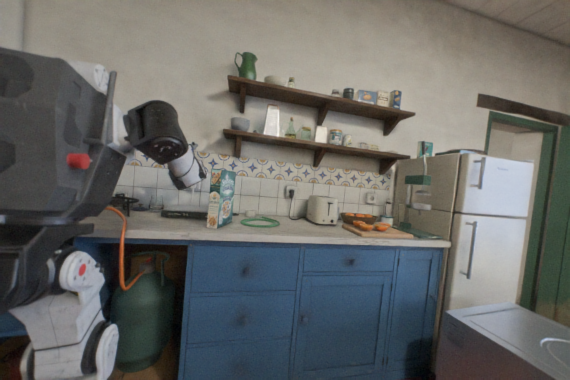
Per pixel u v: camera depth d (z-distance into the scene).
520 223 1.416
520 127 2.338
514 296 1.443
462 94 2.038
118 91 1.410
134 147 0.551
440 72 1.967
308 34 1.671
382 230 1.315
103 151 0.516
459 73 2.016
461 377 1.031
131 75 1.421
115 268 1.275
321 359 1.214
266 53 1.607
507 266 1.412
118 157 0.587
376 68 1.820
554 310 2.207
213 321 1.059
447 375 1.091
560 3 1.843
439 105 1.986
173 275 1.528
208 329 1.056
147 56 1.435
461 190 1.314
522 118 2.227
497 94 2.133
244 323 1.062
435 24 1.924
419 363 1.367
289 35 1.638
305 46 1.671
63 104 0.417
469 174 1.295
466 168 1.297
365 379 1.281
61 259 0.502
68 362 0.612
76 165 0.445
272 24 1.605
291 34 1.641
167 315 1.224
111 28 1.381
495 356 0.915
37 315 0.552
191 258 1.018
